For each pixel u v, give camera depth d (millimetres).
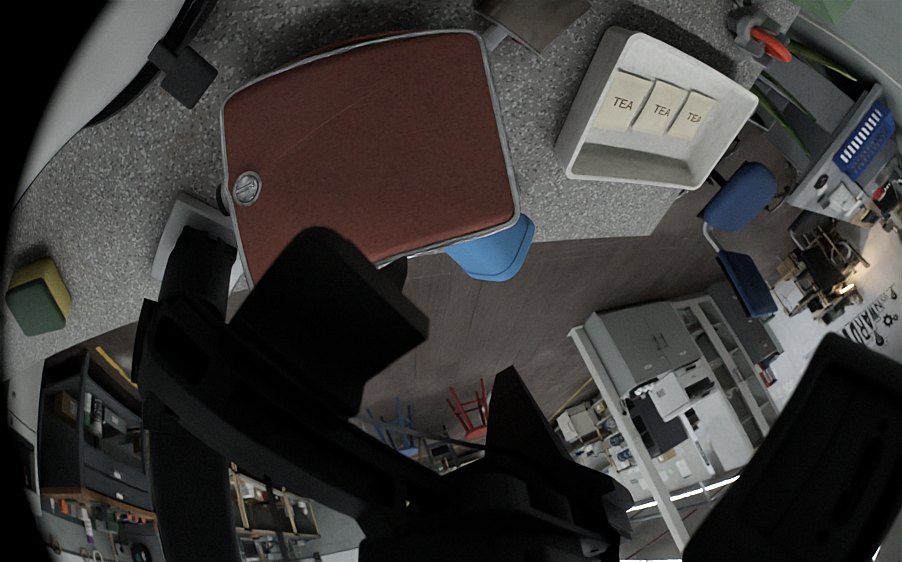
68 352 484
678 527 2387
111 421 808
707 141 319
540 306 2541
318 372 53
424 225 156
